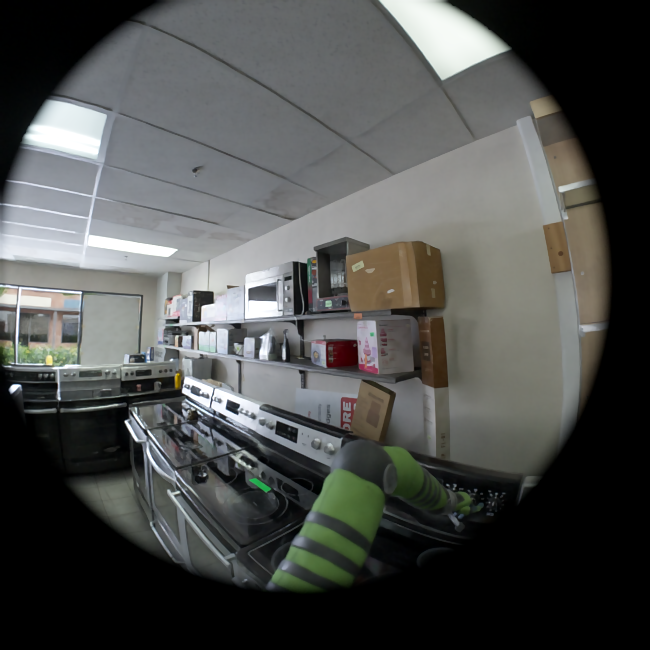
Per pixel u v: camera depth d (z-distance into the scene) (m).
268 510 1.072
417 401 1.761
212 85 1.218
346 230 2.376
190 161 1.831
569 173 1.147
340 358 1.899
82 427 2.719
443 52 1.038
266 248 3.292
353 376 1.649
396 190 2.043
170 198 2.361
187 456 1.574
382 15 0.887
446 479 0.866
